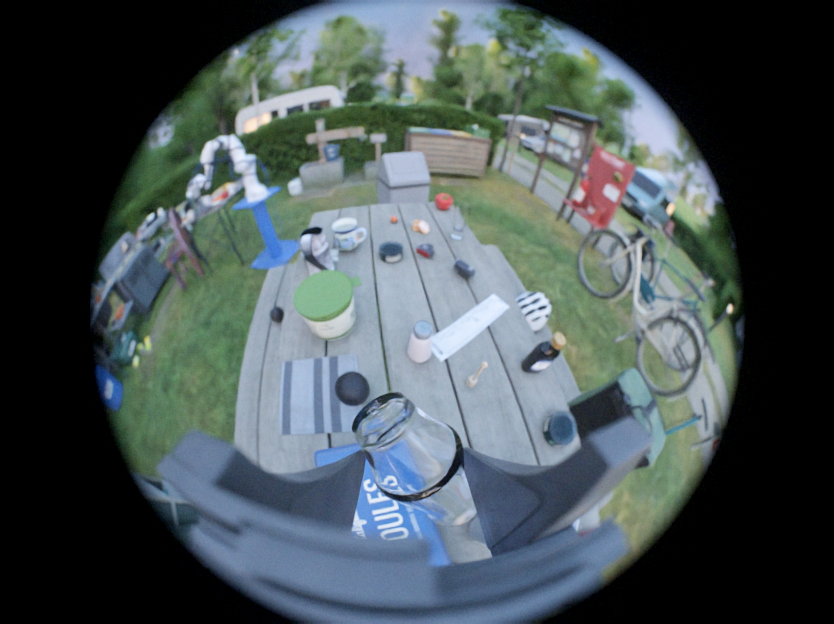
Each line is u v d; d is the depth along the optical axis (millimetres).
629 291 1808
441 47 11624
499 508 64
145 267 1124
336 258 715
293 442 365
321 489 59
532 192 3456
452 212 978
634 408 344
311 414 406
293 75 22278
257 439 578
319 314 430
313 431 384
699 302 2415
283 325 538
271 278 1060
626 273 1334
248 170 1144
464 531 279
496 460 85
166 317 1287
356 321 563
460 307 614
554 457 366
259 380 714
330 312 433
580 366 1316
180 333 1216
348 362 489
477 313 604
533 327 888
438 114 2830
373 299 612
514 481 57
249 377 714
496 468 74
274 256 1820
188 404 895
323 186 3020
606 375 1272
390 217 907
